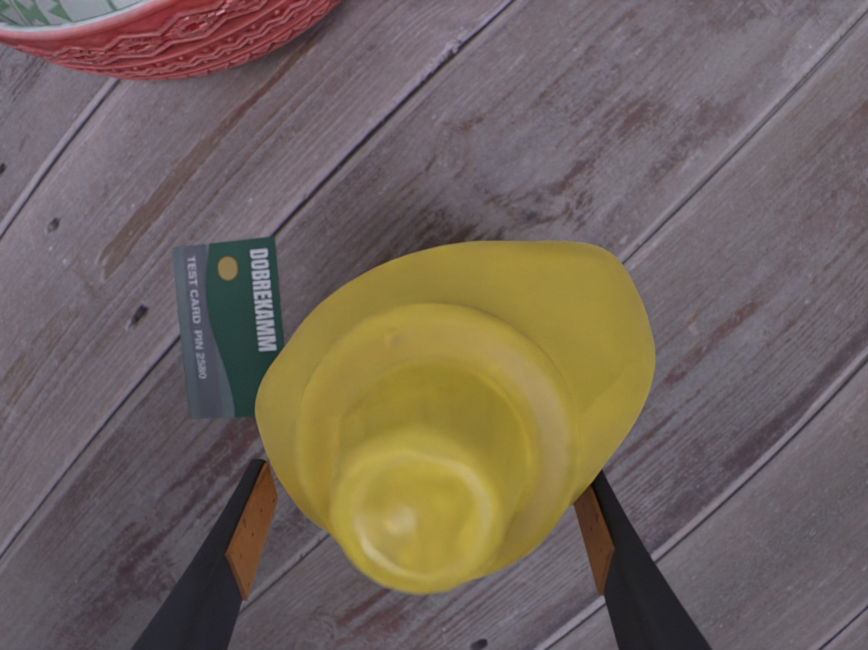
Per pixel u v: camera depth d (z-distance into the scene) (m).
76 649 0.277
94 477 0.264
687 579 0.241
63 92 0.248
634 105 0.225
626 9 0.222
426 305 0.070
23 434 0.266
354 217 0.240
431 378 0.063
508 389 0.068
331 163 0.239
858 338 0.224
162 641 0.077
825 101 0.217
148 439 0.259
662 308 0.232
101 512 0.265
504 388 0.068
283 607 0.260
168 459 0.259
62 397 0.262
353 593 0.256
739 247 0.226
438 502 0.052
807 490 0.232
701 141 0.224
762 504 0.235
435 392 0.058
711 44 0.220
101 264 0.253
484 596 0.250
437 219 0.237
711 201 0.226
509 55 0.228
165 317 0.252
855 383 0.226
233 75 0.240
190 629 0.080
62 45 0.141
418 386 0.061
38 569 0.274
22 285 0.259
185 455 0.257
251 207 0.244
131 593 0.268
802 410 0.229
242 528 0.103
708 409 0.233
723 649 0.242
